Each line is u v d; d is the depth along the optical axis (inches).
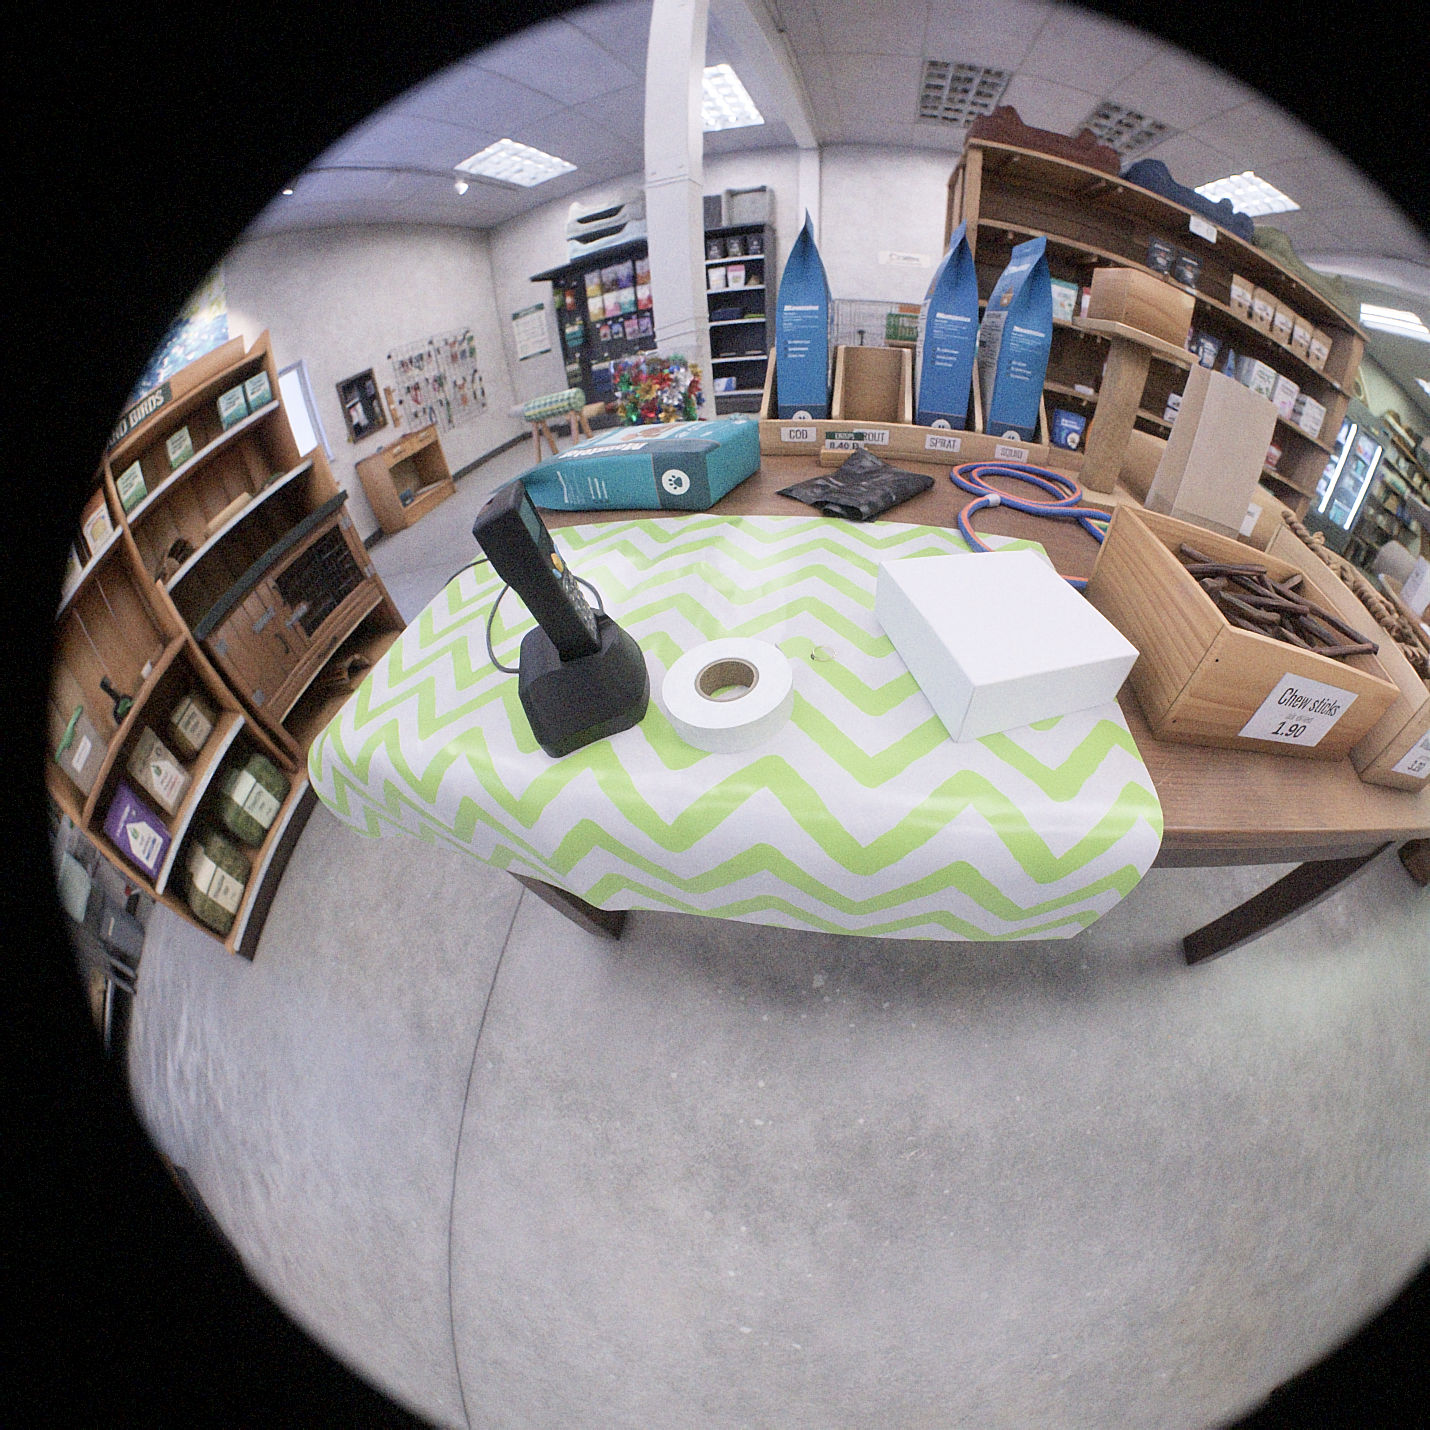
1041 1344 11.93
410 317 70.63
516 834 12.27
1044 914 12.71
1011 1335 13.21
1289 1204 13.53
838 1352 13.43
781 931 35.82
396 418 90.34
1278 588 12.33
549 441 116.62
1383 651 9.98
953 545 19.34
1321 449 52.09
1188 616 10.60
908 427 25.77
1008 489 25.24
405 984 28.62
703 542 19.12
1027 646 11.43
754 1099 27.38
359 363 61.71
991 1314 15.03
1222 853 14.89
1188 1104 24.21
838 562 17.93
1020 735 12.36
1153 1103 25.01
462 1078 24.66
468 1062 25.71
